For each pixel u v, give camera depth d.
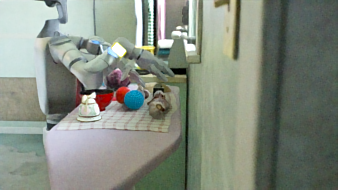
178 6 3.417
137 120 1.073
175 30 3.462
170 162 2.007
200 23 0.828
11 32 3.551
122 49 1.188
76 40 1.469
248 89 0.199
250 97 0.193
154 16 3.292
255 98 0.181
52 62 1.224
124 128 0.984
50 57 1.217
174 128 0.997
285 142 0.182
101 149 0.828
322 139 0.180
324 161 0.183
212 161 0.529
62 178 0.672
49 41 1.175
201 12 0.823
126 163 0.746
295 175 0.185
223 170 0.397
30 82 3.634
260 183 0.187
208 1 0.653
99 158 0.772
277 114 0.182
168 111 1.187
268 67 0.175
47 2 1.263
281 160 0.184
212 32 0.561
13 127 3.736
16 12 3.510
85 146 0.847
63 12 1.266
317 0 0.167
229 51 0.325
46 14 3.498
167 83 1.919
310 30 0.170
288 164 0.184
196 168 0.999
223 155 0.399
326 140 0.180
